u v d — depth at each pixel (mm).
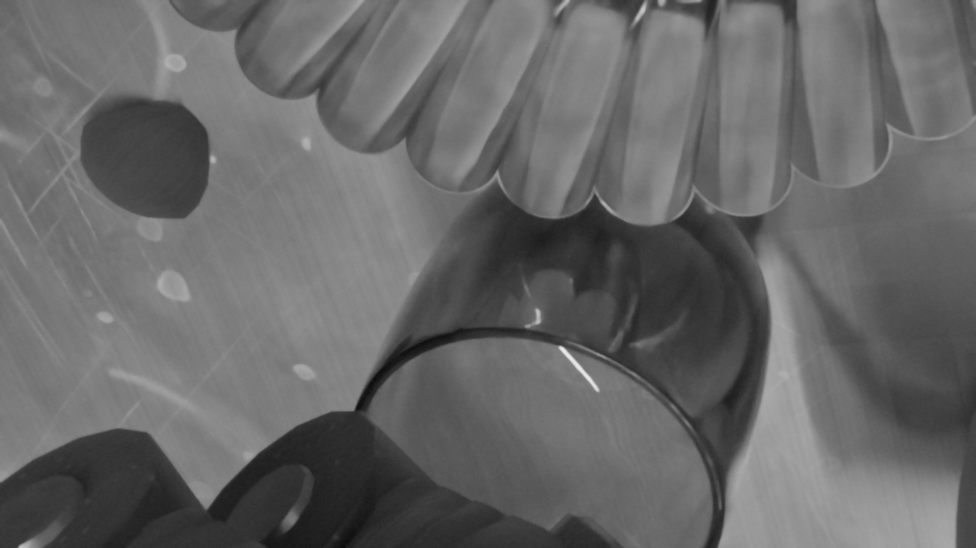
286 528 84
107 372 474
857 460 422
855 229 385
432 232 418
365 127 342
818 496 432
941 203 376
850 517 433
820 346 406
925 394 406
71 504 72
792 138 319
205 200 431
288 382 458
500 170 333
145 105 416
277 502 86
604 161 334
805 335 406
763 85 342
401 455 86
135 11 405
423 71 351
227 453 480
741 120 338
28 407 491
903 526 430
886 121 305
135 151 427
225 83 409
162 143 424
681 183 332
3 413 495
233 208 430
